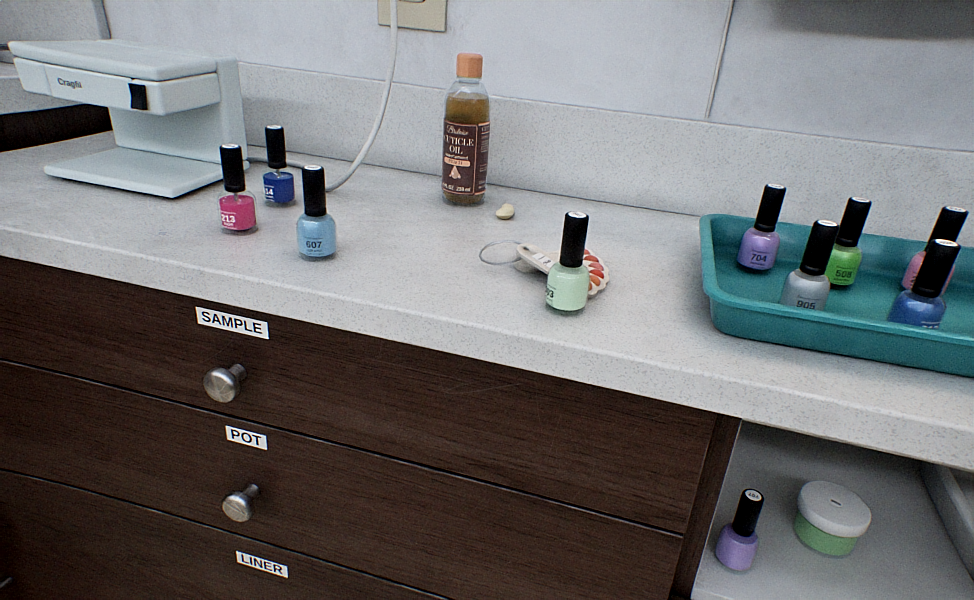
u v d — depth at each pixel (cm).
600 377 47.0
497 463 54.0
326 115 81.2
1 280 61.3
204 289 54.1
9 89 76.5
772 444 74.5
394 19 67.3
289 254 56.7
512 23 72.2
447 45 75.2
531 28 71.9
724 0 65.7
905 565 60.5
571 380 48.6
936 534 64.3
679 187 72.8
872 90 65.5
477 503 56.5
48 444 70.1
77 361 63.3
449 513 58.0
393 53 68.2
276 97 82.0
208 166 72.2
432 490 57.4
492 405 51.7
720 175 71.1
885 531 64.0
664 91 70.8
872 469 72.0
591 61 71.6
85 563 77.8
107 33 86.3
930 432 41.9
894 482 70.4
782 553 60.4
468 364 50.7
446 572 61.3
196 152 72.9
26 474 73.7
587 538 54.7
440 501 57.7
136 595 77.8
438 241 61.8
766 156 69.0
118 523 72.8
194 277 53.8
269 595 70.6
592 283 54.1
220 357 57.8
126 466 68.1
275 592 70.1
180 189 66.0
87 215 61.1
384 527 61.1
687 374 45.0
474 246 61.4
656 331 49.2
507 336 47.8
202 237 58.6
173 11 83.1
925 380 45.8
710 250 55.0
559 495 53.6
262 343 55.7
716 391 44.9
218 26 82.2
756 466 70.9
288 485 62.4
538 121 74.1
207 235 59.0
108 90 62.5
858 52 64.5
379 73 78.9
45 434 69.5
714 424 49.1
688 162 71.4
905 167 65.9
